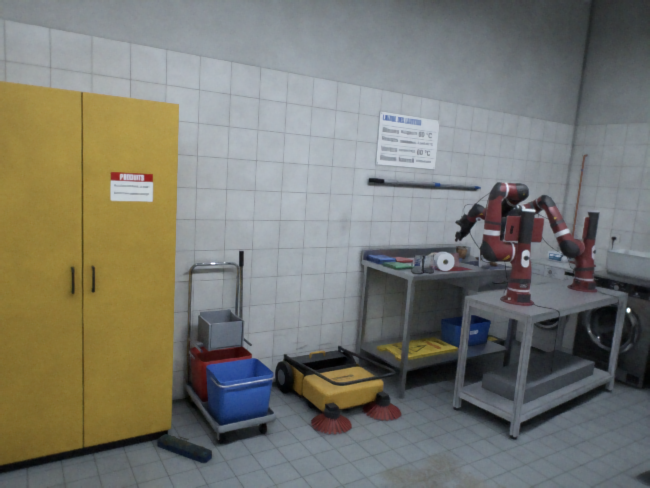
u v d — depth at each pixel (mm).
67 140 2312
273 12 3218
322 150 3569
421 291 4312
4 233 2241
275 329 3604
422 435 3055
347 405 3205
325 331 3842
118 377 2610
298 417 3172
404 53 3815
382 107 3783
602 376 3827
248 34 3155
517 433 3081
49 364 2426
